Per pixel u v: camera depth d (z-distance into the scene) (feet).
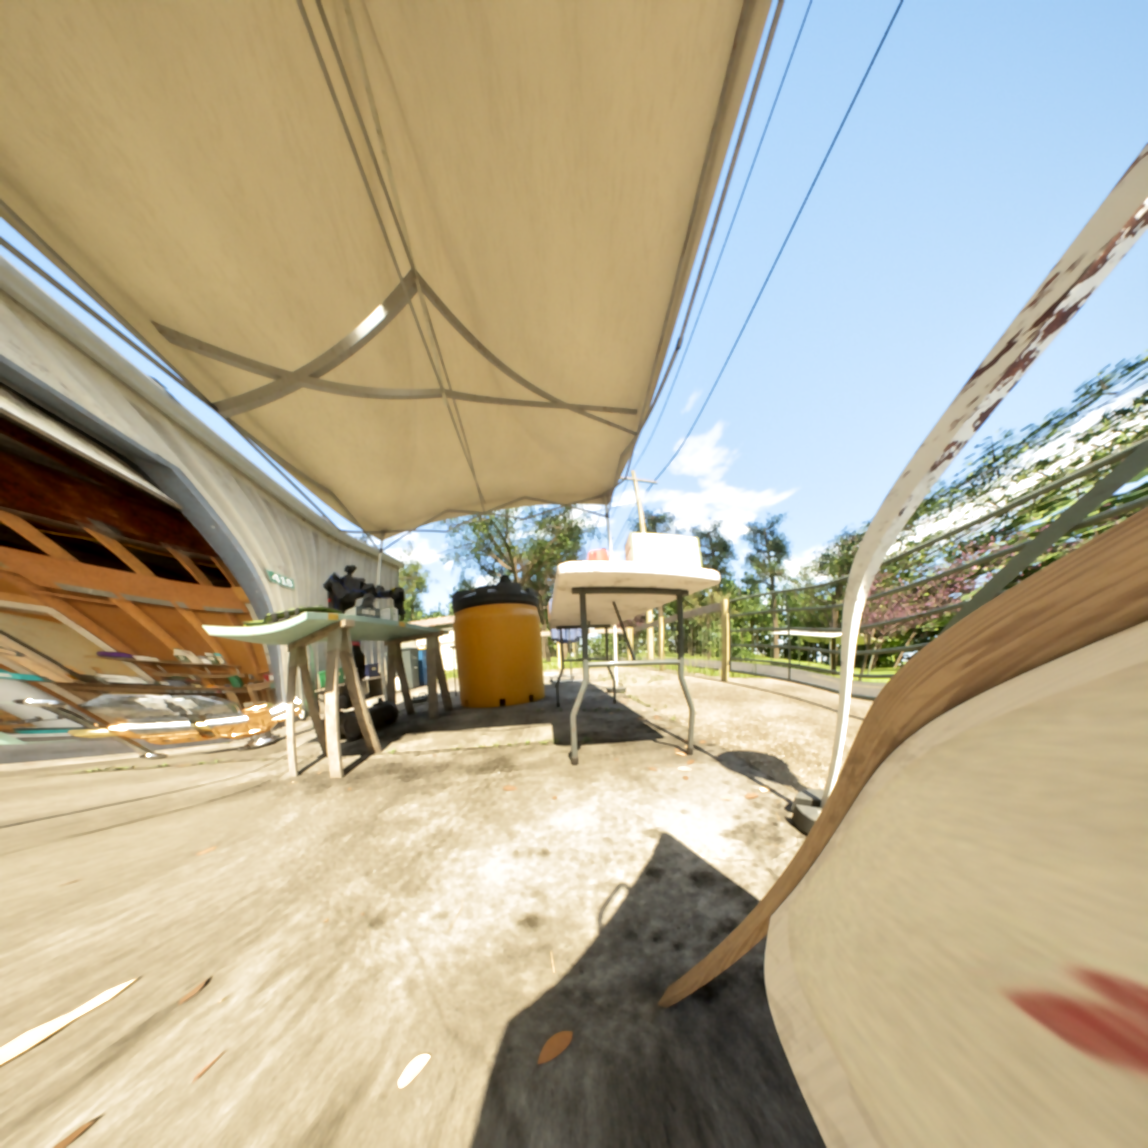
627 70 3.060
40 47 3.525
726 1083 0.663
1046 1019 0.208
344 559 13.753
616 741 4.873
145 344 4.008
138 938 1.287
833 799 0.476
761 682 13.574
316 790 3.274
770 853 1.793
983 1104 0.218
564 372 4.268
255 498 8.965
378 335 4.444
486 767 4.032
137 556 16.245
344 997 0.877
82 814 2.871
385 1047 0.751
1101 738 0.237
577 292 3.700
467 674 9.129
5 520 11.647
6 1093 0.953
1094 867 0.213
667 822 2.444
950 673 0.317
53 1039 1.031
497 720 7.135
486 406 5.104
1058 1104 0.204
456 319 3.976
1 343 6.928
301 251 4.045
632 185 3.254
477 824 2.600
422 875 1.894
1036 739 0.252
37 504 11.829
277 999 0.911
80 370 7.418
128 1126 0.802
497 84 3.369
